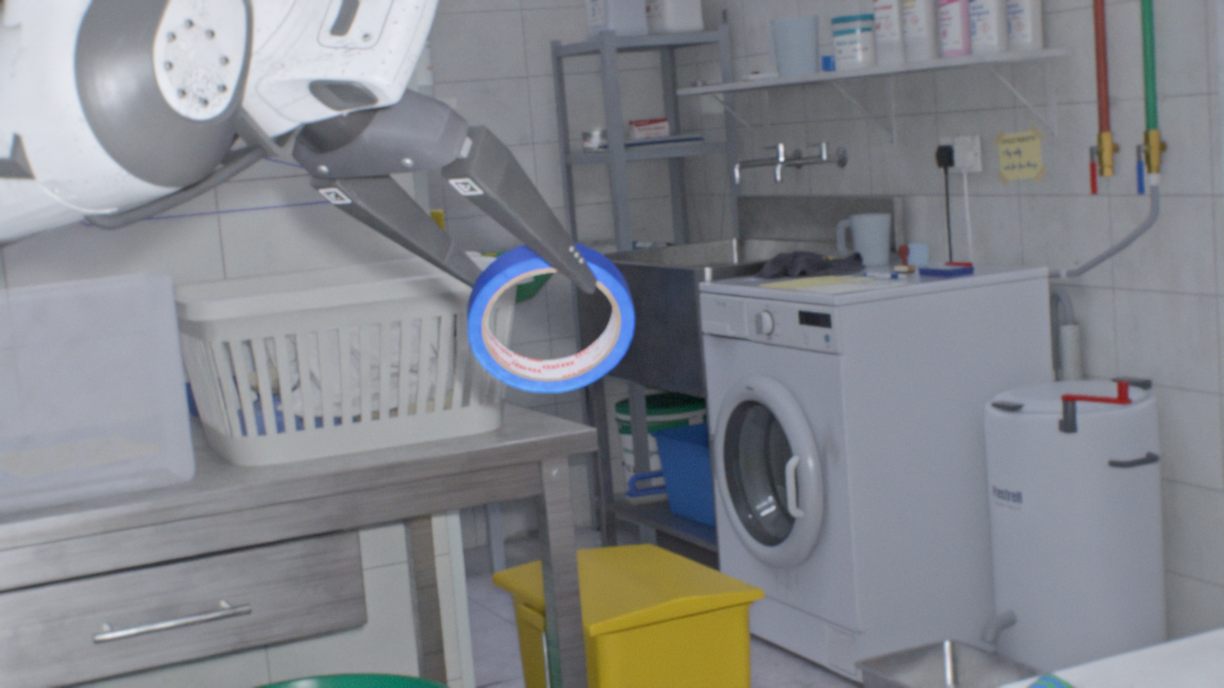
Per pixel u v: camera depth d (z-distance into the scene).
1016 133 3.961
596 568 2.613
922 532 3.716
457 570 2.804
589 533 5.343
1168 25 3.490
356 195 0.941
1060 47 3.790
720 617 2.449
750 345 3.930
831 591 3.747
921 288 3.664
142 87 0.692
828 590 3.758
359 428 2.040
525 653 2.653
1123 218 3.680
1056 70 3.812
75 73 0.685
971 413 3.746
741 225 5.063
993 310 3.748
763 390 3.804
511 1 5.192
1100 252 3.759
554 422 2.136
